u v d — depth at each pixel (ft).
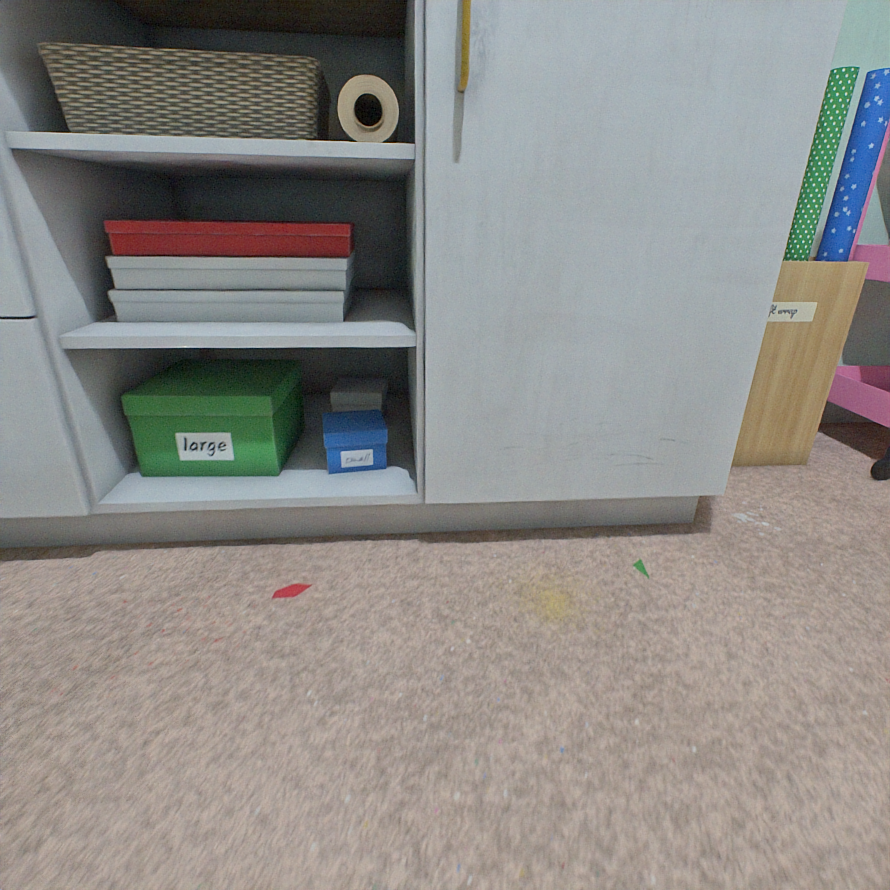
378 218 4.001
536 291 2.477
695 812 1.722
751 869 1.574
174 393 2.884
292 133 2.402
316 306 2.825
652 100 2.215
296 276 2.785
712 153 2.316
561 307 2.518
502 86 2.145
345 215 3.972
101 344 2.489
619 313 2.555
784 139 2.321
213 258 2.702
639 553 3.043
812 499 3.667
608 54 2.136
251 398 2.868
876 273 4.064
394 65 3.637
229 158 2.428
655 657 2.326
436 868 1.562
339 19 3.254
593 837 1.648
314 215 3.953
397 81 3.674
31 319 2.335
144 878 1.526
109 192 2.933
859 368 4.709
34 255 2.308
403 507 3.123
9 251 2.211
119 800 1.726
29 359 2.385
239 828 1.654
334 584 2.744
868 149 3.368
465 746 1.922
